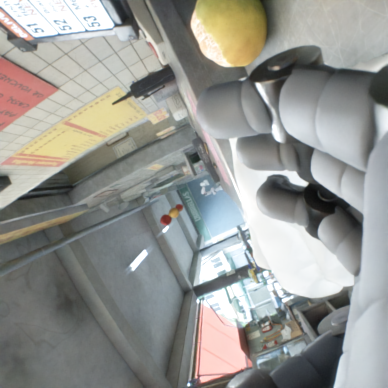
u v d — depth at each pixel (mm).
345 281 131
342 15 110
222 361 5907
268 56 221
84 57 537
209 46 183
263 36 184
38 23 248
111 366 3186
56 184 2373
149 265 6286
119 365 3362
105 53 563
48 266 2911
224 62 199
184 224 12147
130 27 261
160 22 310
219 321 7738
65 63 522
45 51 453
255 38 178
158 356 4583
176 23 310
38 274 2689
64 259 3164
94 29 264
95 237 4348
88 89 689
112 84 732
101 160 2942
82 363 2712
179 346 5278
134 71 718
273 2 162
